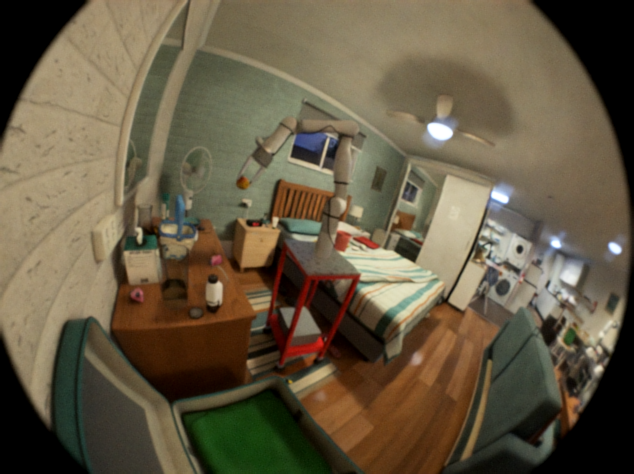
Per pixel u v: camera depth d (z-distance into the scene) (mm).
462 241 2475
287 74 1715
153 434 167
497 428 308
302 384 1053
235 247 2234
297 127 868
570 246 1760
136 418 149
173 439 197
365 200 3531
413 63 935
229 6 584
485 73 591
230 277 676
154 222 873
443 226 2742
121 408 127
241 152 1920
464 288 2456
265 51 1258
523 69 299
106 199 311
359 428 781
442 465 398
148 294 435
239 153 1912
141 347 343
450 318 2251
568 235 1512
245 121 1784
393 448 621
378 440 690
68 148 105
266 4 605
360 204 3488
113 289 356
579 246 1271
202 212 1932
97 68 86
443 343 1694
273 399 471
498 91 654
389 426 789
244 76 1522
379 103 1894
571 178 586
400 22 570
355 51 1048
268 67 1568
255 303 1724
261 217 2415
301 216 2726
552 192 1128
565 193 852
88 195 210
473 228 2325
